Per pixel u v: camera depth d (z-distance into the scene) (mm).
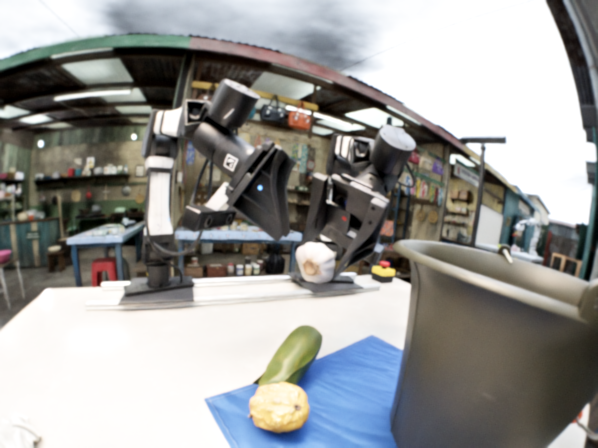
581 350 80
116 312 470
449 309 162
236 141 302
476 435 138
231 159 301
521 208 5641
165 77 2108
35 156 3186
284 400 243
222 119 278
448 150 3303
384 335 529
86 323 393
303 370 335
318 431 263
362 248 342
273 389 258
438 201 3462
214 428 246
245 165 292
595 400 617
